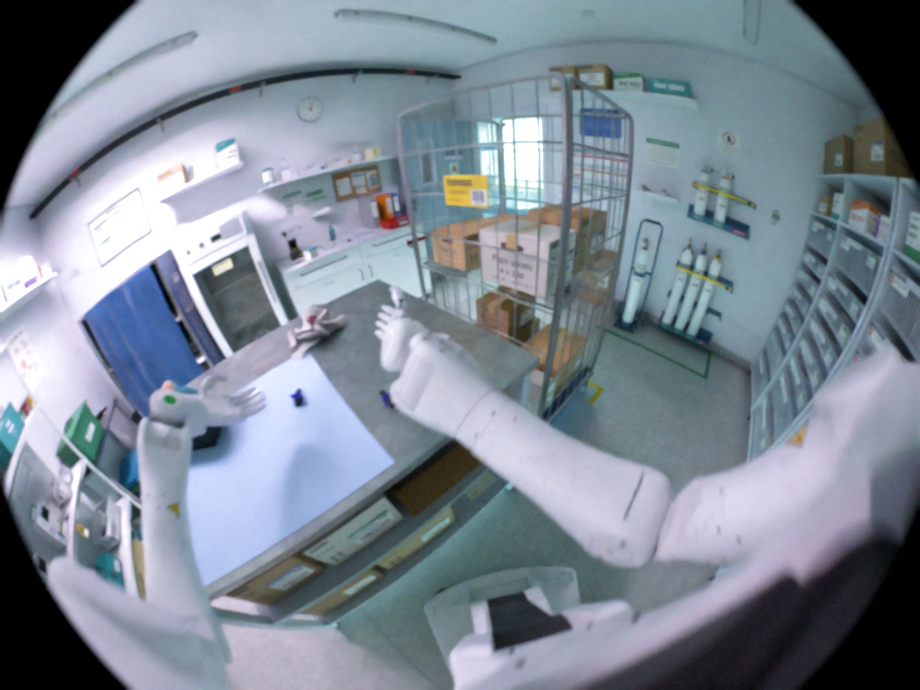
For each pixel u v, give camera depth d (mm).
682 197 1631
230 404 454
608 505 210
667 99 1099
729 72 611
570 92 480
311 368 815
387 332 417
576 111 1818
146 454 194
